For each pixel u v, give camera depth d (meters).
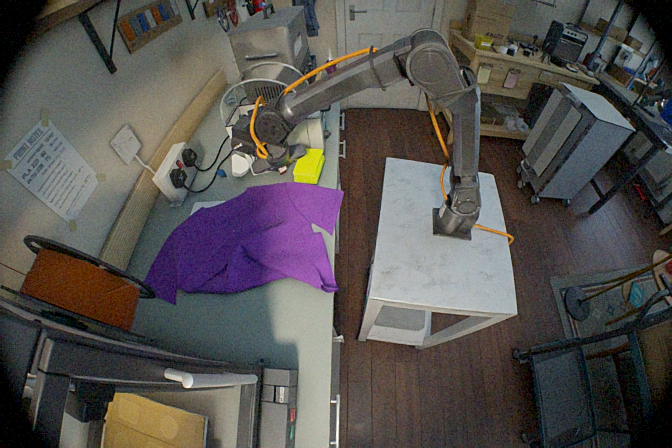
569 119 1.104
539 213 1.628
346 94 0.324
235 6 1.040
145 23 0.497
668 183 1.440
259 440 0.288
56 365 0.063
